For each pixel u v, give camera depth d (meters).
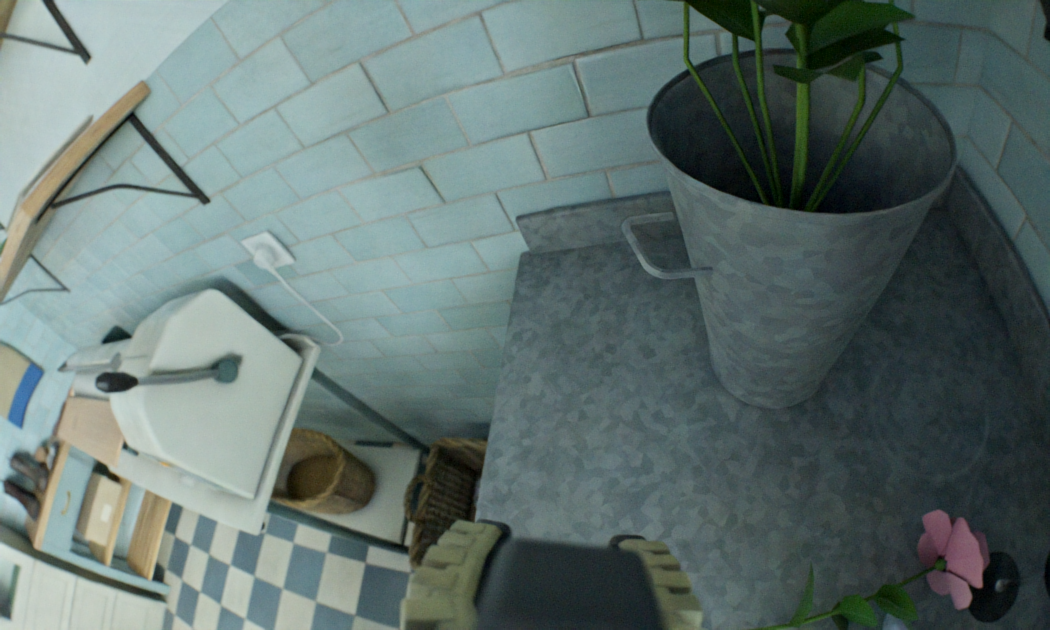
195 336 0.670
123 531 1.601
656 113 0.269
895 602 0.219
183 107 0.473
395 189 0.592
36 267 0.903
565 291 0.585
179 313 0.642
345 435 1.659
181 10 0.353
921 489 0.298
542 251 0.637
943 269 0.404
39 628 0.740
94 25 0.334
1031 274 0.289
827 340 0.277
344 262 0.740
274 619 1.307
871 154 0.266
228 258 0.764
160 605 1.419
